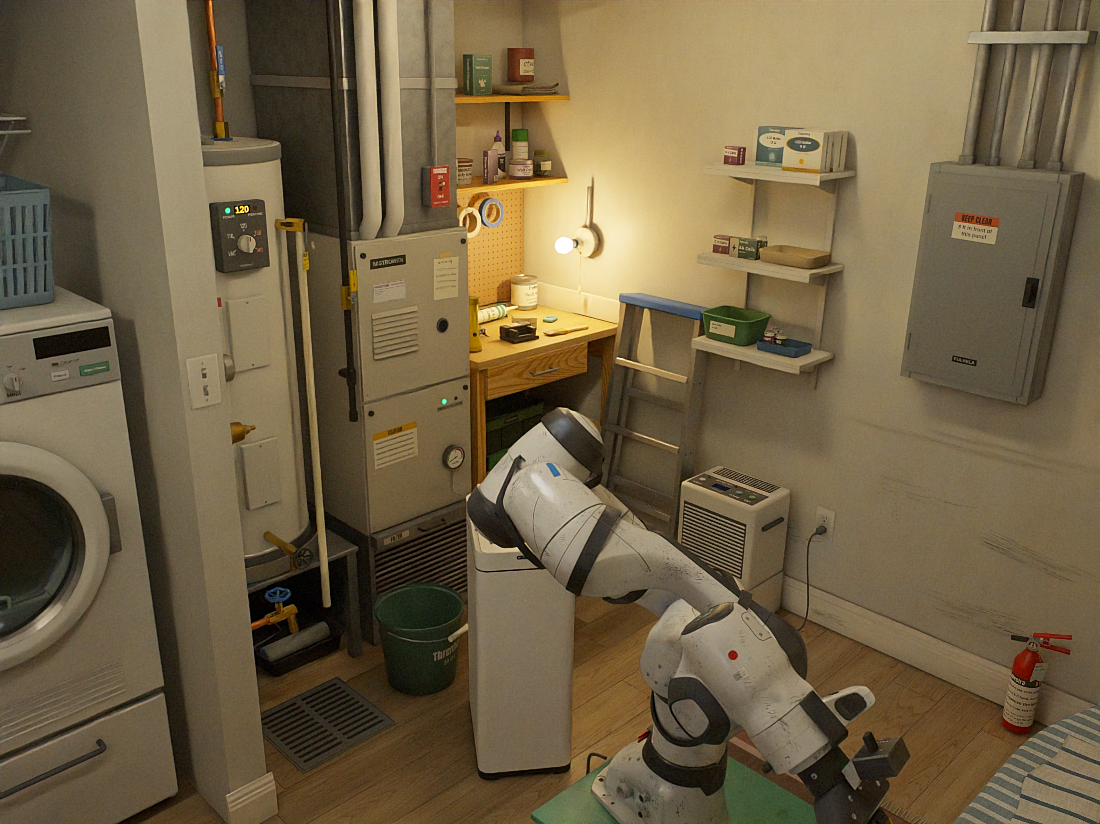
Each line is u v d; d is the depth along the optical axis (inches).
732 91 126.67
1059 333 104.88
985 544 116.34
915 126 110.78
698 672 42.14
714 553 132.26
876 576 128.07
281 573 115.58
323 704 117.26
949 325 108.82
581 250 148.98
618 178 143.74
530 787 104.57
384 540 123.48
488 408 151.81
